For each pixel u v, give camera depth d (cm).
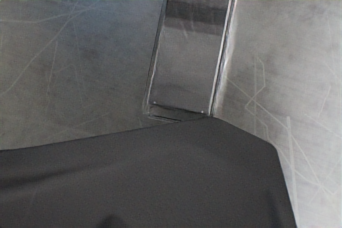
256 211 7.0
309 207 14.3
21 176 5.3
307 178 14.3
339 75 14.3
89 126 15.4
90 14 15.5
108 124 15.3
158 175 6.6
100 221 5.6
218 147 7.7
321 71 14.4
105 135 6.5
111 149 6.4
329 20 14.4
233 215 6.8
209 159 7.3
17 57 15.8
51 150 5.8
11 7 15.9
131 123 15.2
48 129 15.6
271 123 14.5
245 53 14.7
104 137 6.5
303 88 14.4
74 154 5.9
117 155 6.4
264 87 14.6
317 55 14.4
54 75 15.6
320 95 14.4
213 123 8.2
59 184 5.7
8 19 15.9
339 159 14.2
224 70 14.8
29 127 15.7
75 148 6.0
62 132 15.5
